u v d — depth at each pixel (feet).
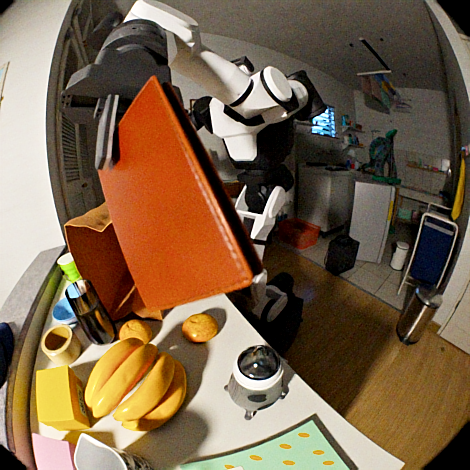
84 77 0.283
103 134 0.356
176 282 0.341
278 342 2.979
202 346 1.124
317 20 3.398
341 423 0.491
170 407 0.638
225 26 4.481
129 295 1.537
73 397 0.515
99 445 0.288
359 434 0.381
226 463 0.390
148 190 0.343
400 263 4.858
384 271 5.113
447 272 2.576
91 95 0.347
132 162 0.364
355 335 3.241
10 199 1.639
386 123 8.358
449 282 2.075
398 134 7.861
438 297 2.031
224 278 0.279
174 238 0.323
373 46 3.708
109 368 0.669
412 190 6.930
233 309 1.448
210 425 0.615
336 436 0.429
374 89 4.891
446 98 3.537
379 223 5.193
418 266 3.360
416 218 7.239
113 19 0.392
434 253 2.858
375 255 5.556
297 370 2.825
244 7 3.300
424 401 0.988
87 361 0.889
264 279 2.521
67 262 1.615
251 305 2.674
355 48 4.441
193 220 0.293
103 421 0.522
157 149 0.315
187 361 1.010
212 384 0.857
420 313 2.252
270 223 2.452
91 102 0.385
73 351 0.869
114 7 2.179
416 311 2.366
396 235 7.465
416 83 4.703
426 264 3.098
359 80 7.605
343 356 2.848
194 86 5.586
